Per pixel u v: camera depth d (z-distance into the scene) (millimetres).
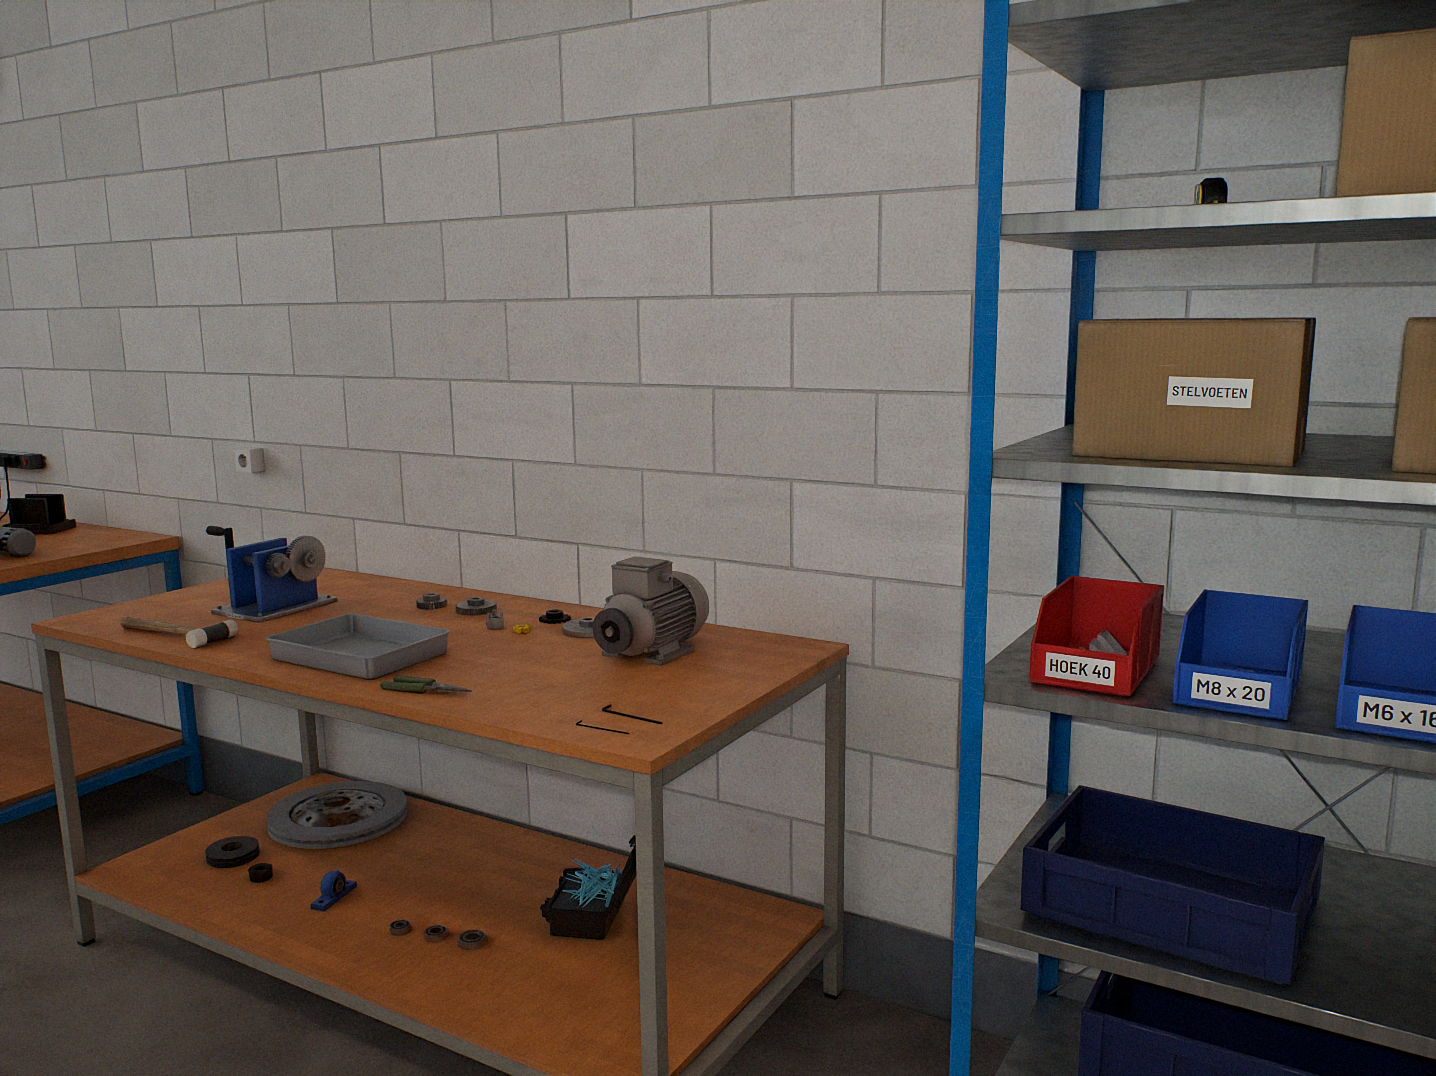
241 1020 2648
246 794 3815
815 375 2499
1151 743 2272
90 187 3665
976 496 1751
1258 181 2006
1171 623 2129
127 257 3633
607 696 2224
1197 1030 2162
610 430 2802
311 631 2574
